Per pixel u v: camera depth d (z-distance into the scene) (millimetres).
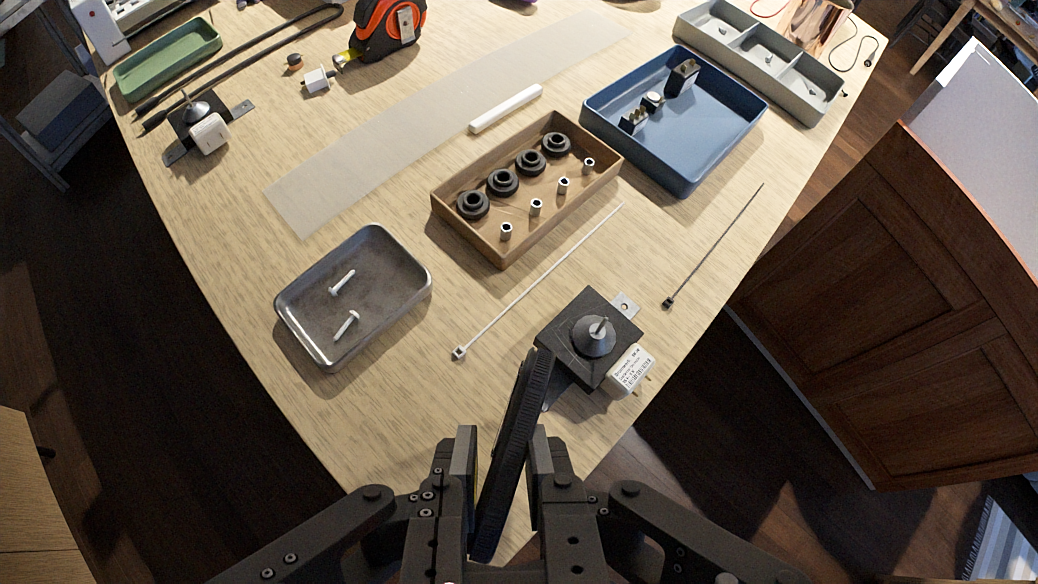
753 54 551
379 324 308
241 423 988
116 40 422
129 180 1261
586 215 390
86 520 789
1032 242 782
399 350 320
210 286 322
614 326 316
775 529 1011
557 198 391
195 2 509
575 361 302
